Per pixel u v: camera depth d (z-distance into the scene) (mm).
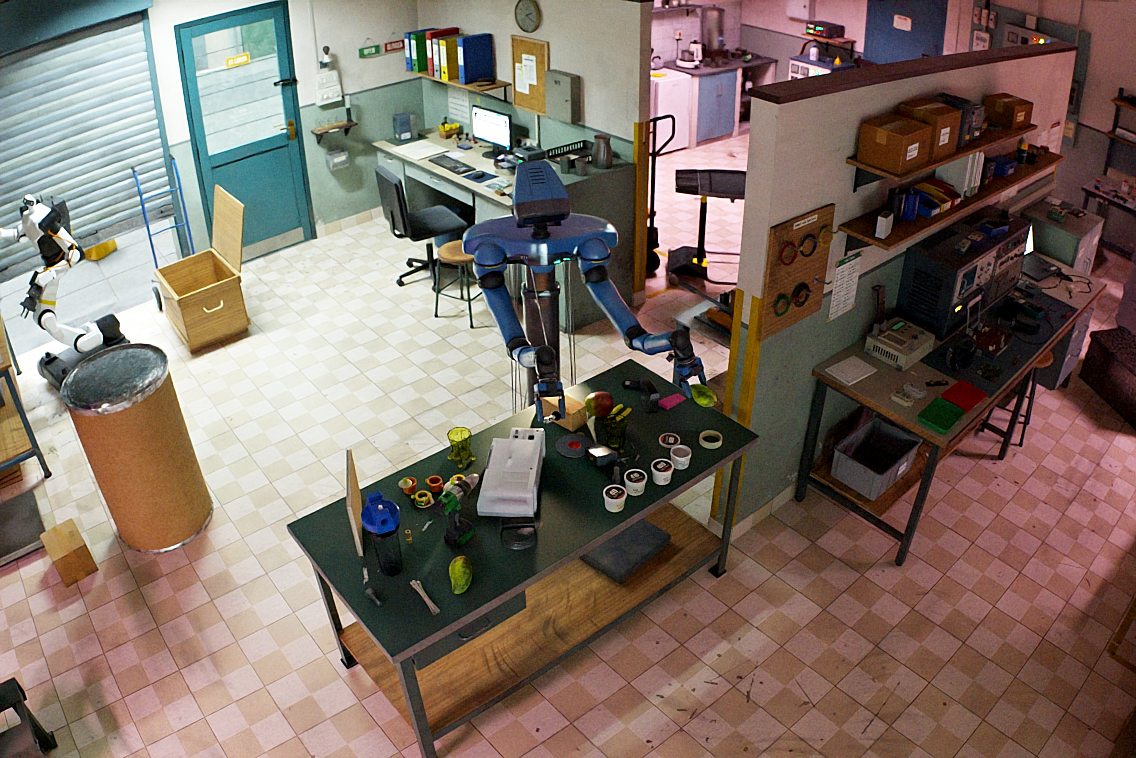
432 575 2754
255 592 3701
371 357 5366
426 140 6596
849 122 3106
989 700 3082
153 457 3638
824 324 3648
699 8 8555
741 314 3317
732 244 6693
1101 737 2822
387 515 2559
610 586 3500
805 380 3753
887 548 3882
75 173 5179
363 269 6417
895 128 3057
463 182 5759
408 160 6205
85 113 5036
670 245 6673
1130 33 5602
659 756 3007
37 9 4309
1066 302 4303
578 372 5188
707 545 3686
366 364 5298
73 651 3316
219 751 2965
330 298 6042
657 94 8036
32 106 4728
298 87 6182
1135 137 5831
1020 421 4688
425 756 2919
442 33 6070
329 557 2816
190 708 3129
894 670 3274
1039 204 5047
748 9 8914
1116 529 3854
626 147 5285
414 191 6567
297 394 5034
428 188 6641
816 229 3228
